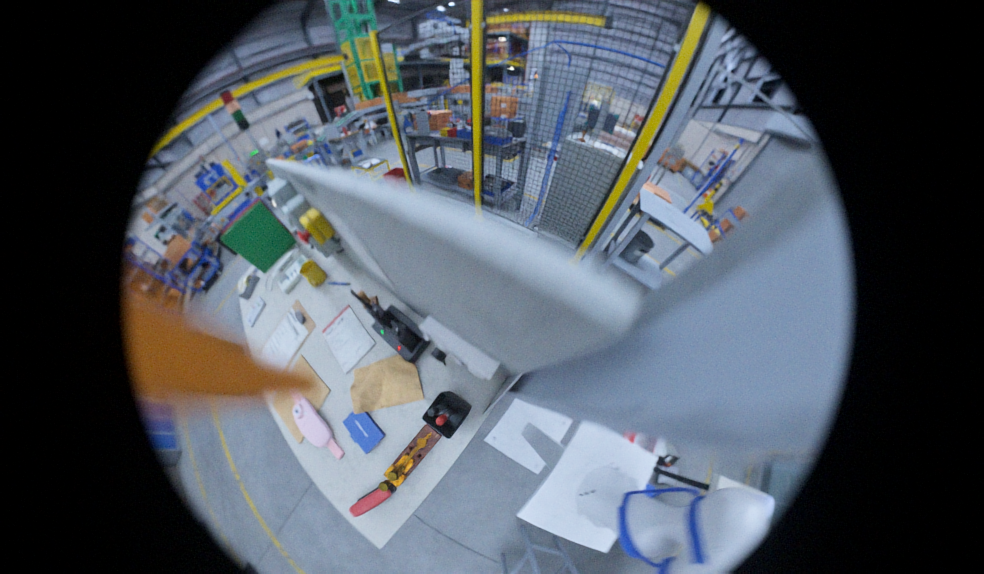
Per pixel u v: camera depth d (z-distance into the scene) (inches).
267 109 114.50
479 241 3.62
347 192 5.34
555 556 21.01
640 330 3.59
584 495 11.03
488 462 36.15
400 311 20.35
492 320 6.75
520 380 15.63
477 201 69.27
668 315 2.82
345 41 135.96
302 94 146.73
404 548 21.41
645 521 5.01
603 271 63.18
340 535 19.74
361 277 24.60
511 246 3.56
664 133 20.76
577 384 5.26
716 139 128.94
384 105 129.05
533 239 3.69
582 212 52.41
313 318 20.93
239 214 17.55
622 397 2.92
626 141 104.34
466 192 75.01
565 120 41.68
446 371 18.90
